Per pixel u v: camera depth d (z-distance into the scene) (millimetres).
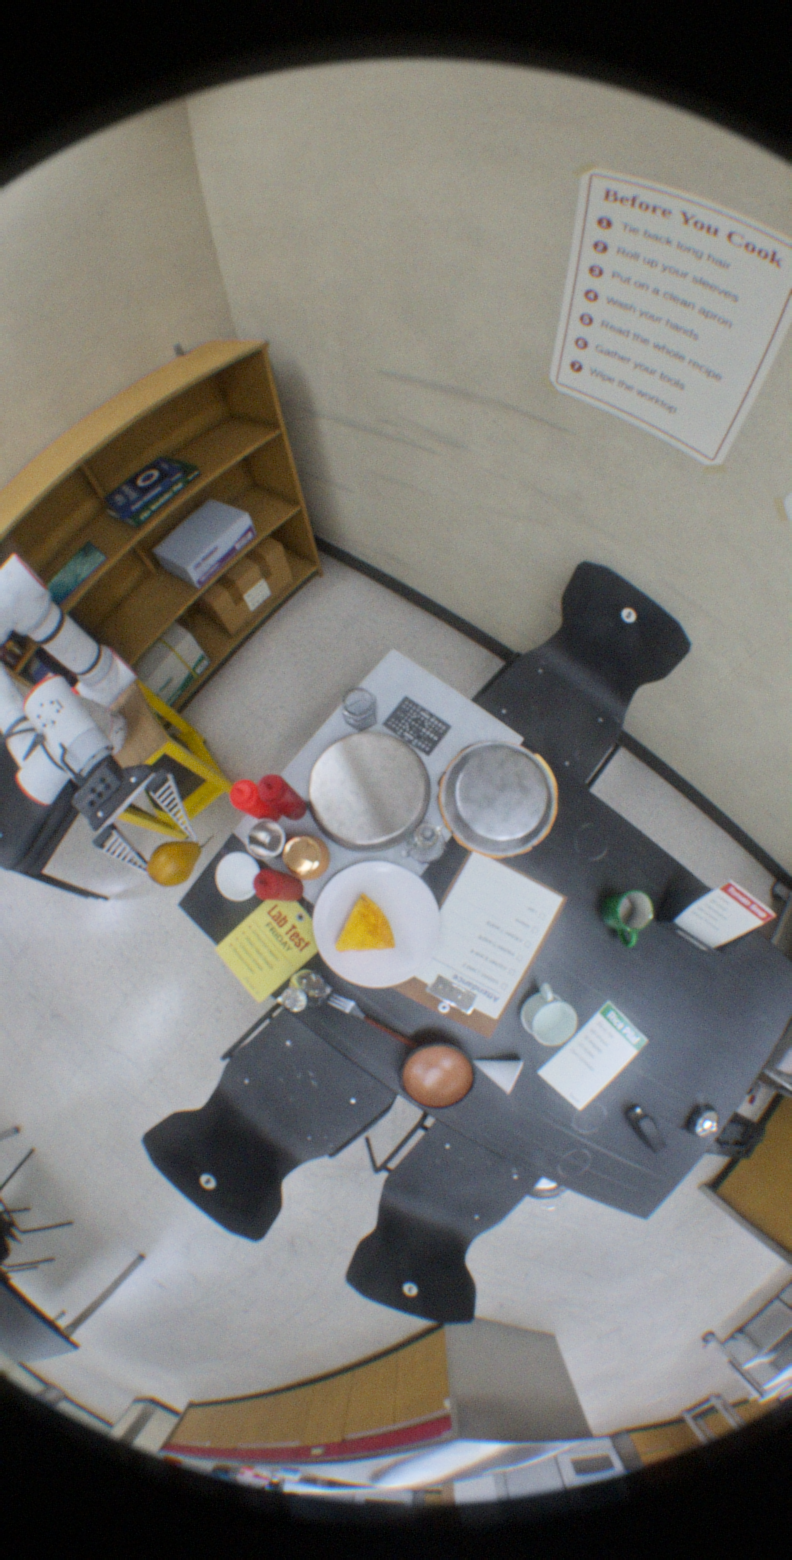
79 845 1646
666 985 817
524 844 887
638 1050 778
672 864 889
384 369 900
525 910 866
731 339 365
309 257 581
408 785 891
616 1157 704
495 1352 746
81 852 1637
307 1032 1066
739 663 1006
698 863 1614
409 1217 875
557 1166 707
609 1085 760
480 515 1238
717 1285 899
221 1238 1148
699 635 1045
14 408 567
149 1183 1216
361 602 1944
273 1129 974
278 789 757
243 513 1383
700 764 1470
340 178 300
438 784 925
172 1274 1025
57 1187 1124
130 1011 1458
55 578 1018
